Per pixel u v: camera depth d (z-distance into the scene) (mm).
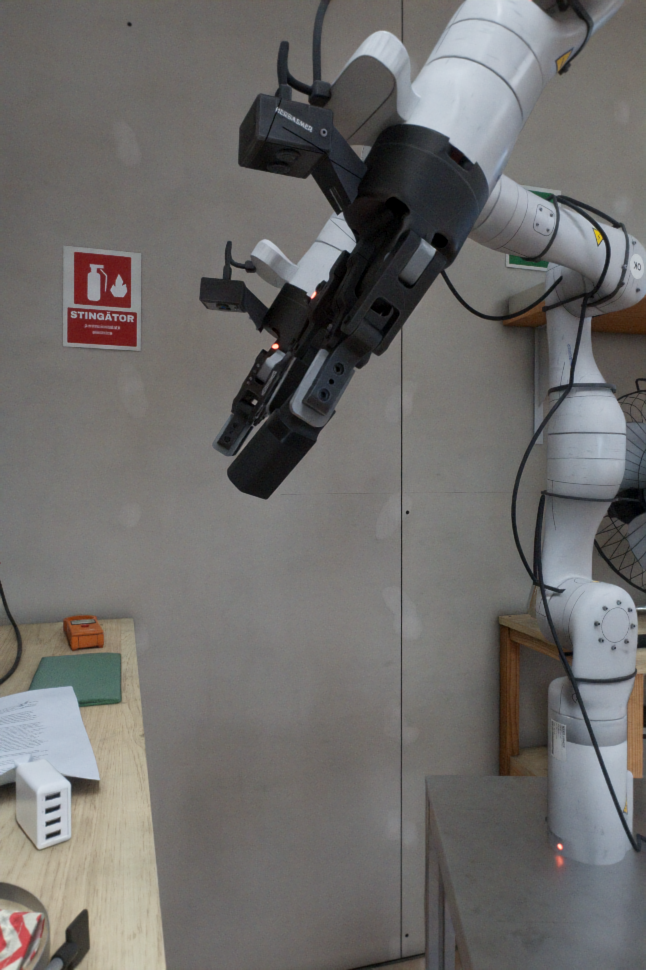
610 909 733
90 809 616
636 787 1015
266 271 672
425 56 1589
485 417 1653
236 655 1494
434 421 1615
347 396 1553
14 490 1361
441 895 1030
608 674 811
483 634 1664
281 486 1514
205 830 1483
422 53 1587
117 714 856
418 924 1632
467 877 791
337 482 1551
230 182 1468
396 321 350
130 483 1424
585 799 817
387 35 349
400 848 1615
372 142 413
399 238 341
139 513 1430
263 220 1490
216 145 1458
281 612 1521
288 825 1536
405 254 339
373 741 1589
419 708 1620
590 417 820
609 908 735
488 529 1662
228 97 1463
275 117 355
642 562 1486
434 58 397
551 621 821
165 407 1440
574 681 803
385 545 1587
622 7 1738
